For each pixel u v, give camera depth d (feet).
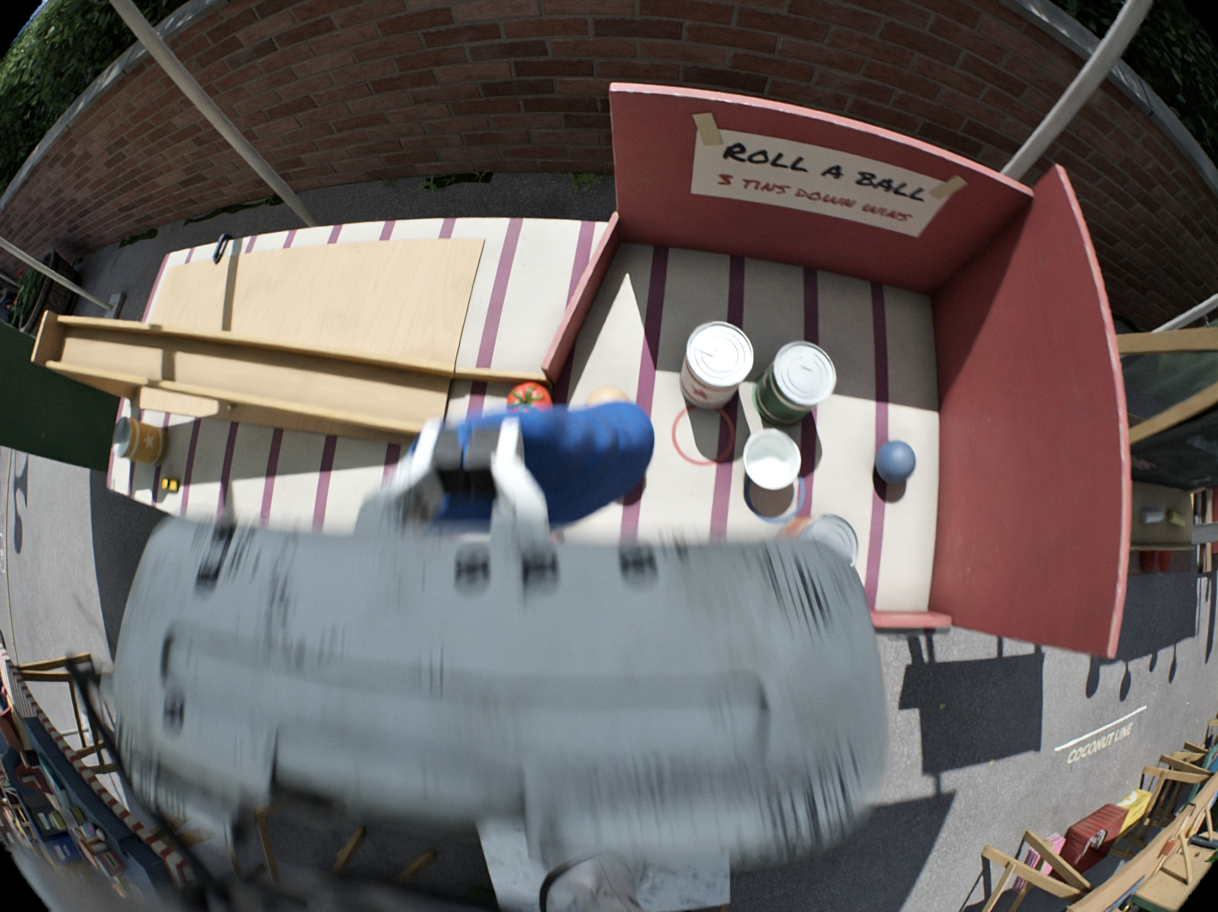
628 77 3.638
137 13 0.779
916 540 2.046
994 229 1.546
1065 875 2.164
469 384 2.245
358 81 3.579
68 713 4.228
